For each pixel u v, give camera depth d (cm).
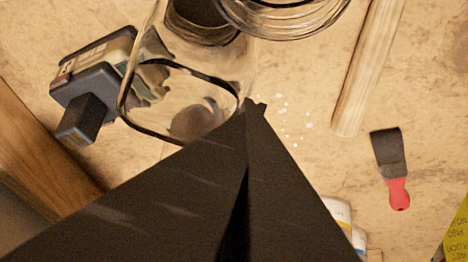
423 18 30.9
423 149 45.3
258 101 42.1
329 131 44.7
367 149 46.6
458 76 35.4
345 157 48.5
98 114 36.0
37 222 53.1
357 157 48.2
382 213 59.4
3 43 38.8
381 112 41.1
